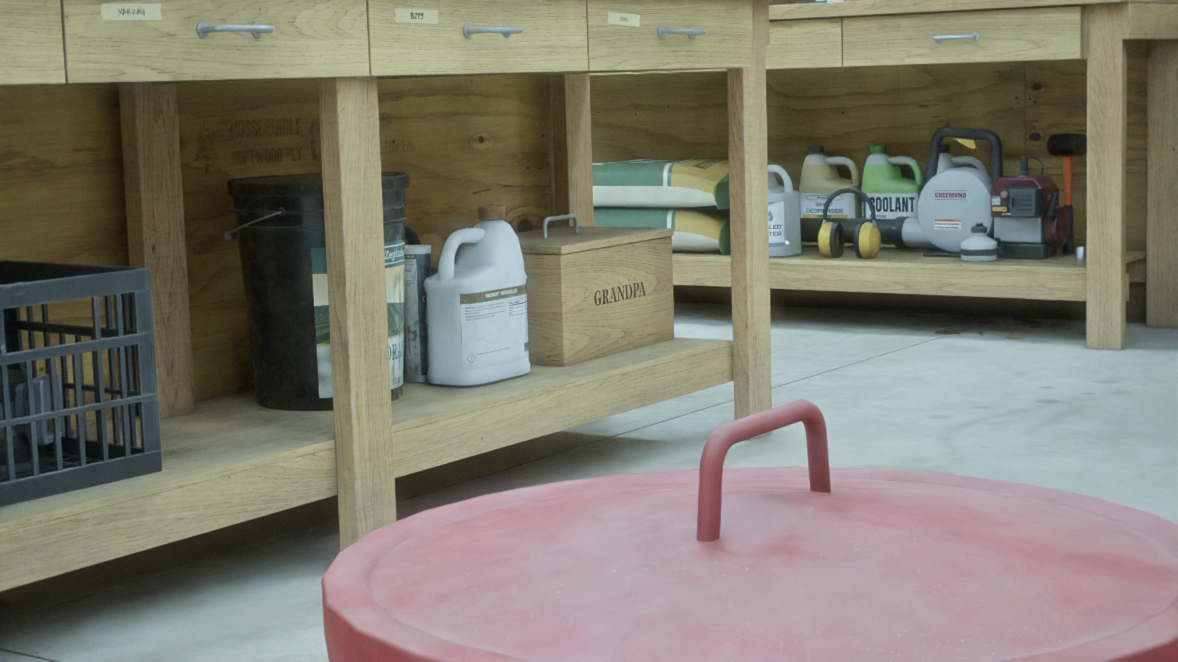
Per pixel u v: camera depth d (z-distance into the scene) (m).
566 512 0.890
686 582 0.754
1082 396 4.164
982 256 5.123
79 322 3.011
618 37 3.278
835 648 0.692
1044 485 3.290
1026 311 5.509
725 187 5.581
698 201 5.574
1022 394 4.214
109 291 2.545
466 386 3.270
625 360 3.533
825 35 5.146
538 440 3.854
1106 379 4.378
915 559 0.772
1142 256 5.204
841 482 0.958
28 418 2.457
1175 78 5.109
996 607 0.729
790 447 3.698
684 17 3.450
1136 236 5.302
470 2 2.941
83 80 2.329
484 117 3.836
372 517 2.848
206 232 3.226
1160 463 3.440
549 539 0.833
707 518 0.791
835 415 4.028
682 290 6.166
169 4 2.438
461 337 3.255
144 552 3.015
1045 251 5.147
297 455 2.764
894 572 0.757
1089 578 0.770
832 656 0.686
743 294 3.742
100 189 3.033
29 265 2.755
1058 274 4.922
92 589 2.798
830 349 4.995
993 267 5.021
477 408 3.107
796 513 0.815
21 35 2.250
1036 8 4.804
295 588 2.767
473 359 3.263
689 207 5.713
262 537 3.091
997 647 0.694
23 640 2.546
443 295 3.264
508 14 3.021
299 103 3.396
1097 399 4.120
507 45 3.023
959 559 0.776
